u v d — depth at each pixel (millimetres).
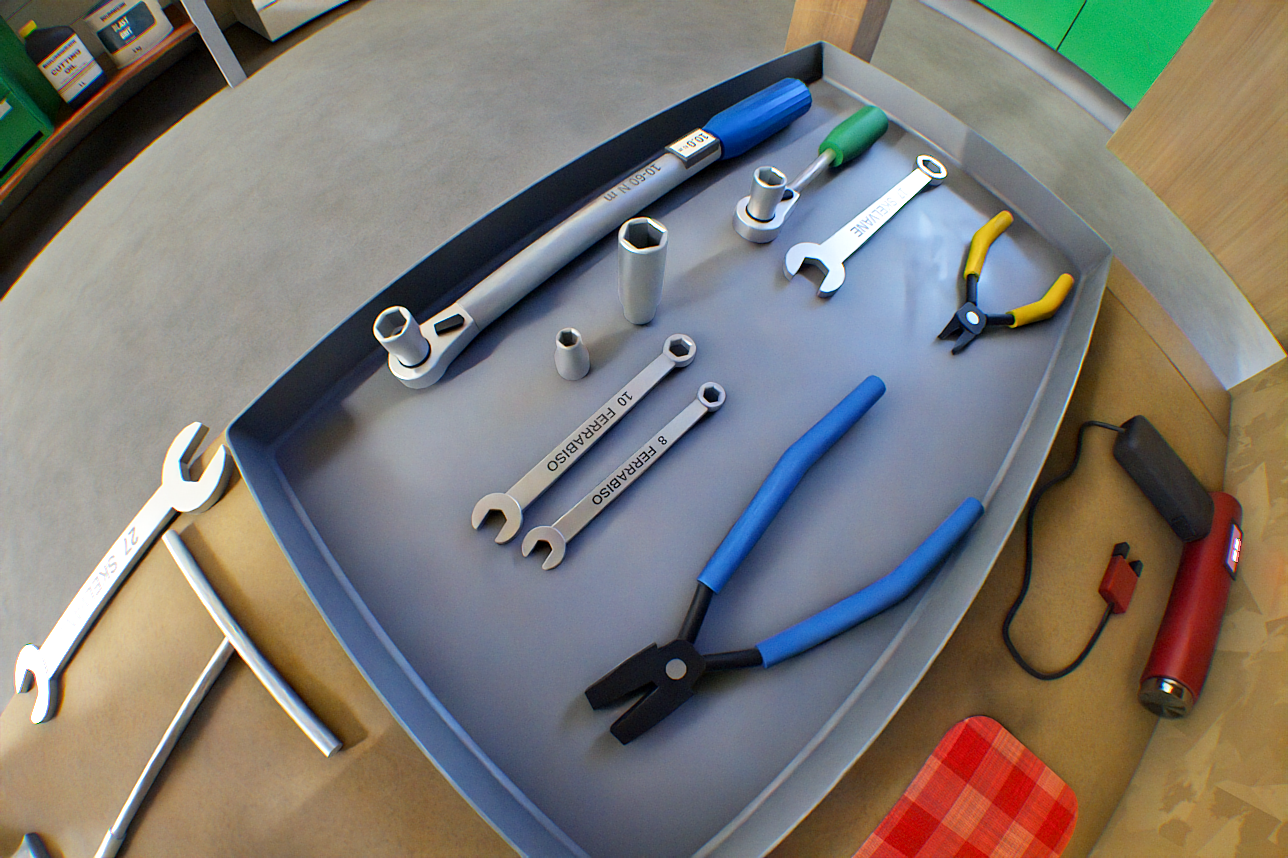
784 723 200
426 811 187
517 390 261
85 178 772
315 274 575
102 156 802
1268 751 88
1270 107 122
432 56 777
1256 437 211
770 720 201
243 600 222
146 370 533
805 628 204
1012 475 228
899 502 237
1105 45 628
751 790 189
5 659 365
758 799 187
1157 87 199
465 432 253
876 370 264
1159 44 510
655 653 202
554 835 181
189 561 220
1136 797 153
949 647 211
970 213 316
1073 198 654
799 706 203
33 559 427
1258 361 536
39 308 607
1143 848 123
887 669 200
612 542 233
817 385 261
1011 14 769
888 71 765
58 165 845
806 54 349
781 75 352
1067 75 795
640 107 683
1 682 351
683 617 220
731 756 196
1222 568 170
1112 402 259
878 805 184
